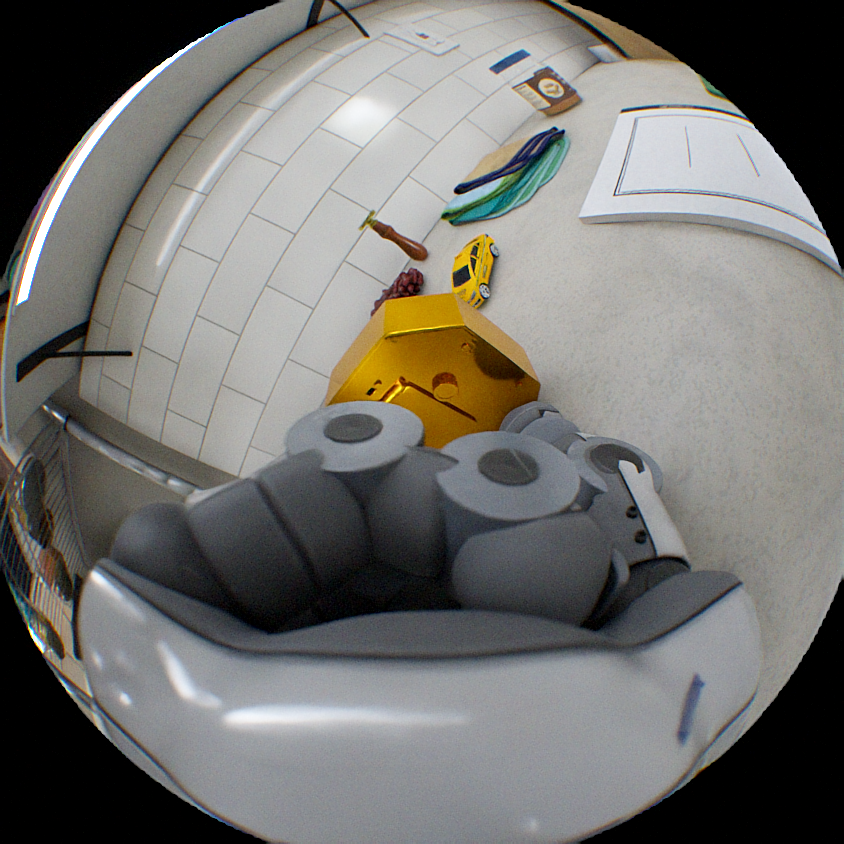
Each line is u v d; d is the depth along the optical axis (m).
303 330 0.391
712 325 0.073
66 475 0.299
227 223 0.283
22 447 0.132
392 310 0.104
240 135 0.217
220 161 0.229
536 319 0.155
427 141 0.307
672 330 0.089
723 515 0.056
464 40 0.183
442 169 0.336
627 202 0.112
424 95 0.259
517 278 0.182
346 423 0.052
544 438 0.084
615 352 0.110
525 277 0.176
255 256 0.321
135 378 0.317
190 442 0.396
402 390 0.113
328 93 0.221
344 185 0.313
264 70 0.149
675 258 0.091
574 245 0.148
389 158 0.309
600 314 0.121
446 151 0.322
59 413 0.229
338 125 0.260
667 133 0.080
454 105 0.278
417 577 0.060
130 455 0.334
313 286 0.368
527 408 0.096
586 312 0.128
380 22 0.125
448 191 0.356
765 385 0.051
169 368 0.337
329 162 0.289
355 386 0.110
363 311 0.406
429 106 0.273
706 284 0.076
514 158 0.207
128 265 0.240
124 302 0.262
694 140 0.061
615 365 0.108
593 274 0.131
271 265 0.335
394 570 0.061
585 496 0.061
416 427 0.052
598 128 0.156
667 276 0.094
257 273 0.333
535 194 0.202
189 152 0.195
